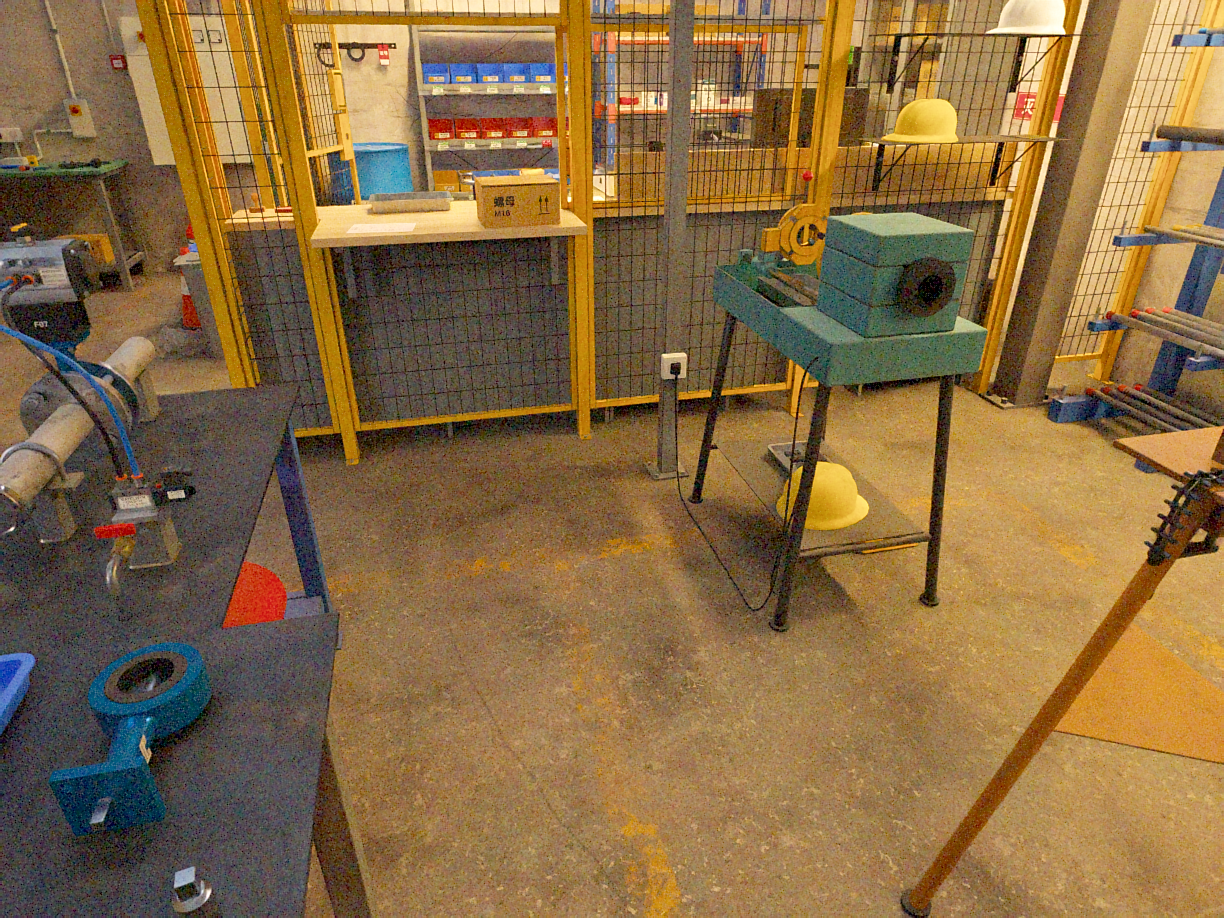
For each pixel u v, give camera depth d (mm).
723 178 2906
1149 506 2727
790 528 2170
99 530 1032
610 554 2467
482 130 5485
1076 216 3115
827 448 2618
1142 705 1319
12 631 1018
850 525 2183
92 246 5226
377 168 5300
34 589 1099
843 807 1629
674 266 2570
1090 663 1200
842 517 2175
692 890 1466
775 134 3124
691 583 2329
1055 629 2138
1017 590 2296
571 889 1468
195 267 3821
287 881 643
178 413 1650
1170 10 3284
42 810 705
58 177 4921
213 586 1105
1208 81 3162
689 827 1587
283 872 650
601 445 3168
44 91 5148
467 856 1529
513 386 3095
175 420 1618
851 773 1706
